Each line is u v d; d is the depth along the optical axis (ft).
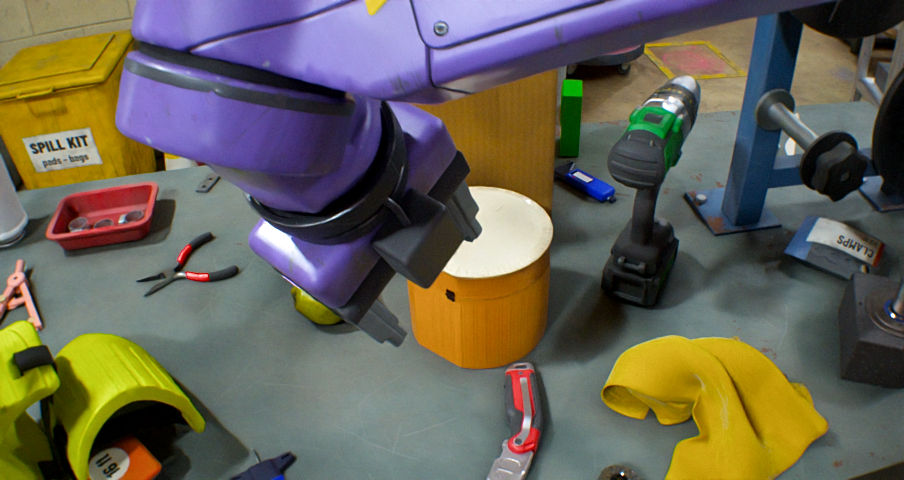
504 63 0.610
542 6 0.581
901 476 1.996
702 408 2.070
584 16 0.575
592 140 3.537
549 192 2.704
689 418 2.126
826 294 2.538
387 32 0.626
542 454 2.056
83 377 1.920
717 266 2.708
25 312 2.647
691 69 10.908
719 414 2.028
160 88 0.651
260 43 0.642
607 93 10.268
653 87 10.397
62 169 7.571
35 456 1.939
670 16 0.563
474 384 2.291
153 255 2.922
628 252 2.459
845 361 2.189
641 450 2.043
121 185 3.400
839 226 2.684
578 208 3.065
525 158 2.595
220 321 2.579
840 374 2.214
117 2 8.009
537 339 2.399
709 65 11.028
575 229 2.943
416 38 0.619
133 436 2.010
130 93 0.676
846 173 2.155
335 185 0.846
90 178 7.710
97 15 8.055
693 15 0.578
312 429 2.165
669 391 2.058
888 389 2.137
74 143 7.391
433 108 2.405
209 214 3.152
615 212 3.029
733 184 2.834
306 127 0.696
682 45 11.726
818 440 2.009
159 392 1.901
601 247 2.839
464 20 0.602
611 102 10.027
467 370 2.342
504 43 0.598
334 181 0.839
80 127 7.285
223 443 2.126
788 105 2.529
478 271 2.109
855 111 3.739
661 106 2.205
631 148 2.067
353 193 0.903
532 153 2.587
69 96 7.033
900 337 2.070
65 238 2.873
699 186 3.166
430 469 2.032
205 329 2.546
